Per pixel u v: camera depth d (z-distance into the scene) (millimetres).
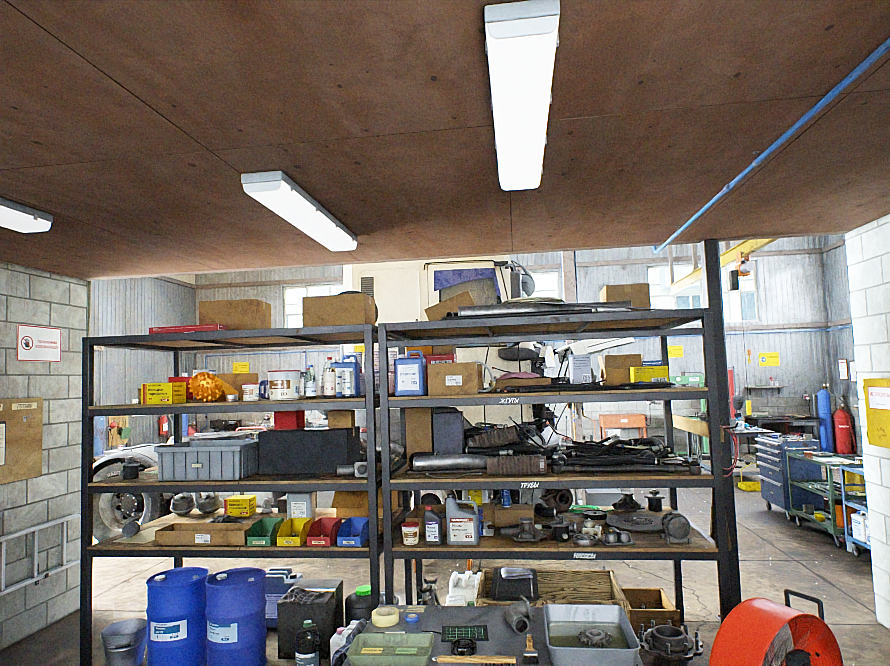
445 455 3605
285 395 3663
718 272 4290
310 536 3603
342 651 2182
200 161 2498
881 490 3983
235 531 3634
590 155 2583
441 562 5746
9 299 4296
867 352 4072
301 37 1630
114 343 3797
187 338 3715
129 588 5306
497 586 3678
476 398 3449
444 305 4199
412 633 2129
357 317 3989
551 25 1494
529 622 2292
